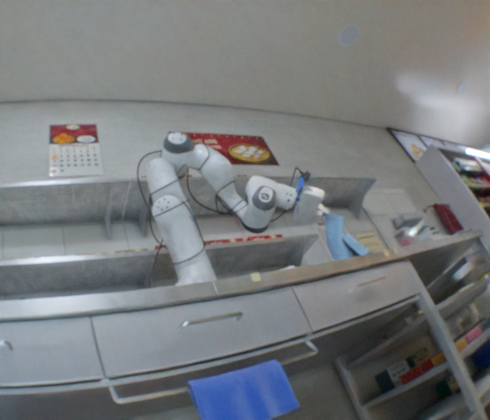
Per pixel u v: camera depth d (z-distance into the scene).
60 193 1.462
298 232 2.134
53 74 1.993
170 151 1.396
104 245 1.617
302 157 2.675
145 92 2.407
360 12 2.408
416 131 3.976
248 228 1.435
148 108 2.411
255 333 0.885
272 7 2.188
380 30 2.606
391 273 1.214
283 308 0.965
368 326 1.194
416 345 1.885
